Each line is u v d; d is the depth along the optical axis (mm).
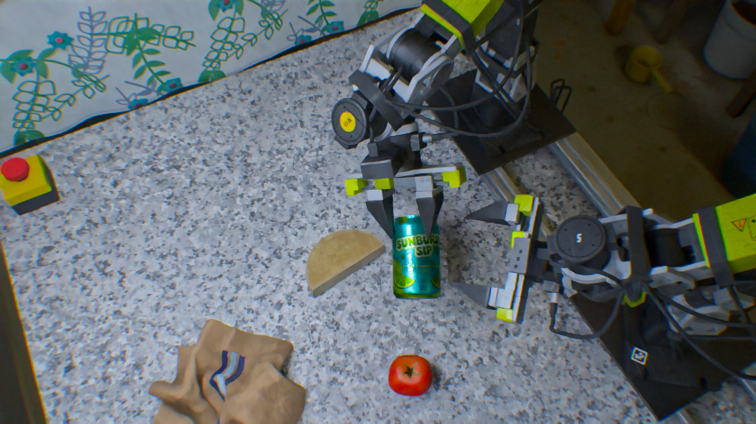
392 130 786
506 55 948
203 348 870
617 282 685
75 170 1086
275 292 977
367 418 883
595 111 2237
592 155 1126
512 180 1092
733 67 2278
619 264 705
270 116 1154
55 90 1055
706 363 885
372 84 738
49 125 1101
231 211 1050
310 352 929
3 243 1012
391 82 733
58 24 965
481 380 913
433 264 851
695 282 773
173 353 925
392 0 1274
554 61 2357
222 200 1061
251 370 878
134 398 891
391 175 754
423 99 775
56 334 937
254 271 995
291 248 1017
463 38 755
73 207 1048
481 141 1077
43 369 910
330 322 954
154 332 941
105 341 932
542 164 1110
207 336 885
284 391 840
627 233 719
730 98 2279
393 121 756
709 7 2523
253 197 1065
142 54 1079
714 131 2200
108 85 1092
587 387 910
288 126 1143
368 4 1244
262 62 1755
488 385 909
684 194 2064
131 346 929
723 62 2289
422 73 736
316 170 1095
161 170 1089
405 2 1292
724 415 894
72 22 966
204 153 1109
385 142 814
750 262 667
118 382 902
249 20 1131
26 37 956
